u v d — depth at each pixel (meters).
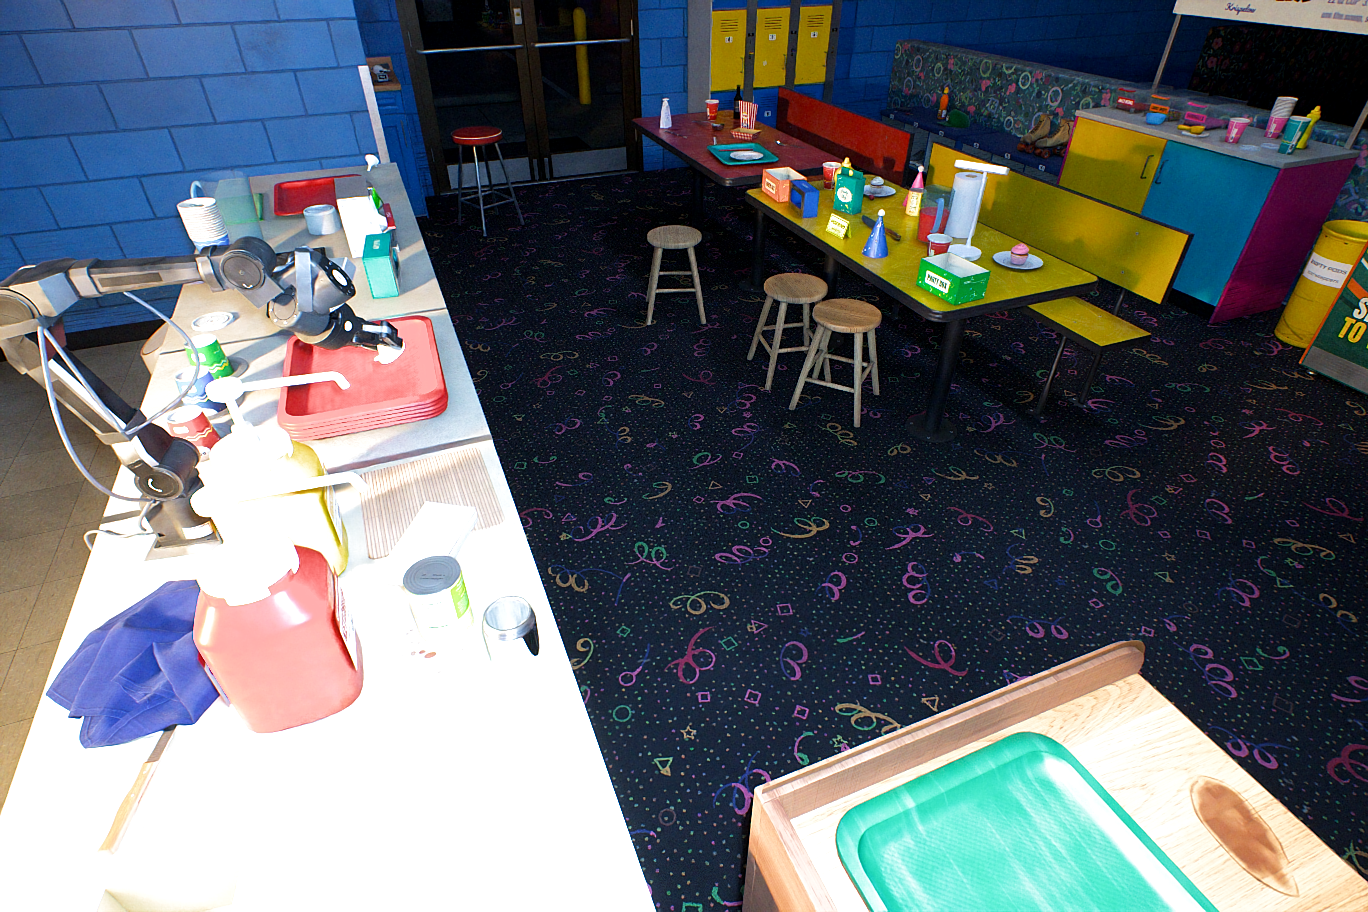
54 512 2.786
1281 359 3.715
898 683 2.155
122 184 3.519
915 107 6.508
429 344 1.616
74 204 3.492
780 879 0.763
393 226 2.163
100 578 1.122
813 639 2.287
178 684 0.935
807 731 2.029
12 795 0.845
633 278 4.568
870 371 3.629
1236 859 0.774
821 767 0.786
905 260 2.833
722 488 2.891
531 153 6.070
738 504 2.812
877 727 2.039
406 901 0.752
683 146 4.242
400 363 1.582
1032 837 0.783
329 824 0.817
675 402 3.403
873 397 3.433
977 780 0.821
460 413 1.491
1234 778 0.846
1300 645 2.263
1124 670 0.943
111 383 3.557
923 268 2.585
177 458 1.098
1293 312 3.789
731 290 4.418
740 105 4.481
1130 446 3.111
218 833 0.809
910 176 6.332
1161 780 0.845
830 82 6.192
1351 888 0.751
